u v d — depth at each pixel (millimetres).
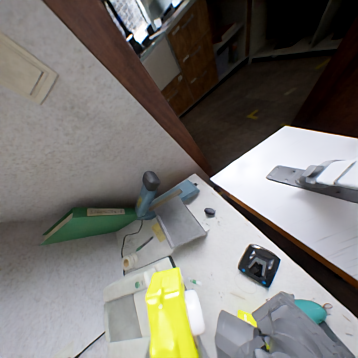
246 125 1222
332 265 509
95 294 424
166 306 116
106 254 555
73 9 138
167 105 279
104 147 319
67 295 379
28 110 201
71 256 462
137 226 587
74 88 201
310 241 257
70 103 215
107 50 174
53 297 357
